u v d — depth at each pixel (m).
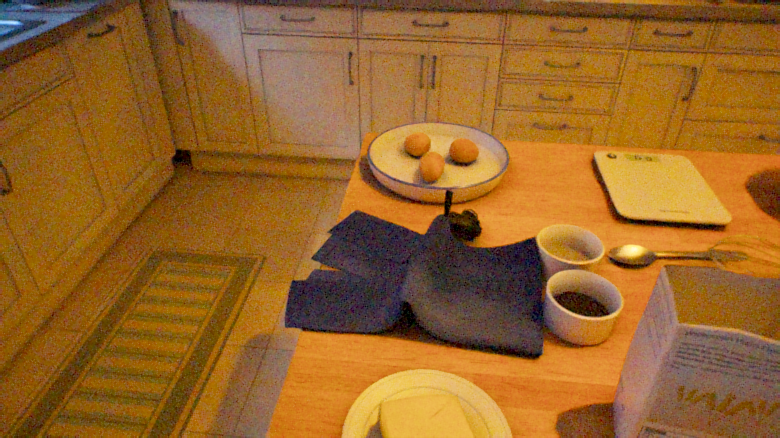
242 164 2.743
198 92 2.491
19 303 1.693
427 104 2.398
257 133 2.570
